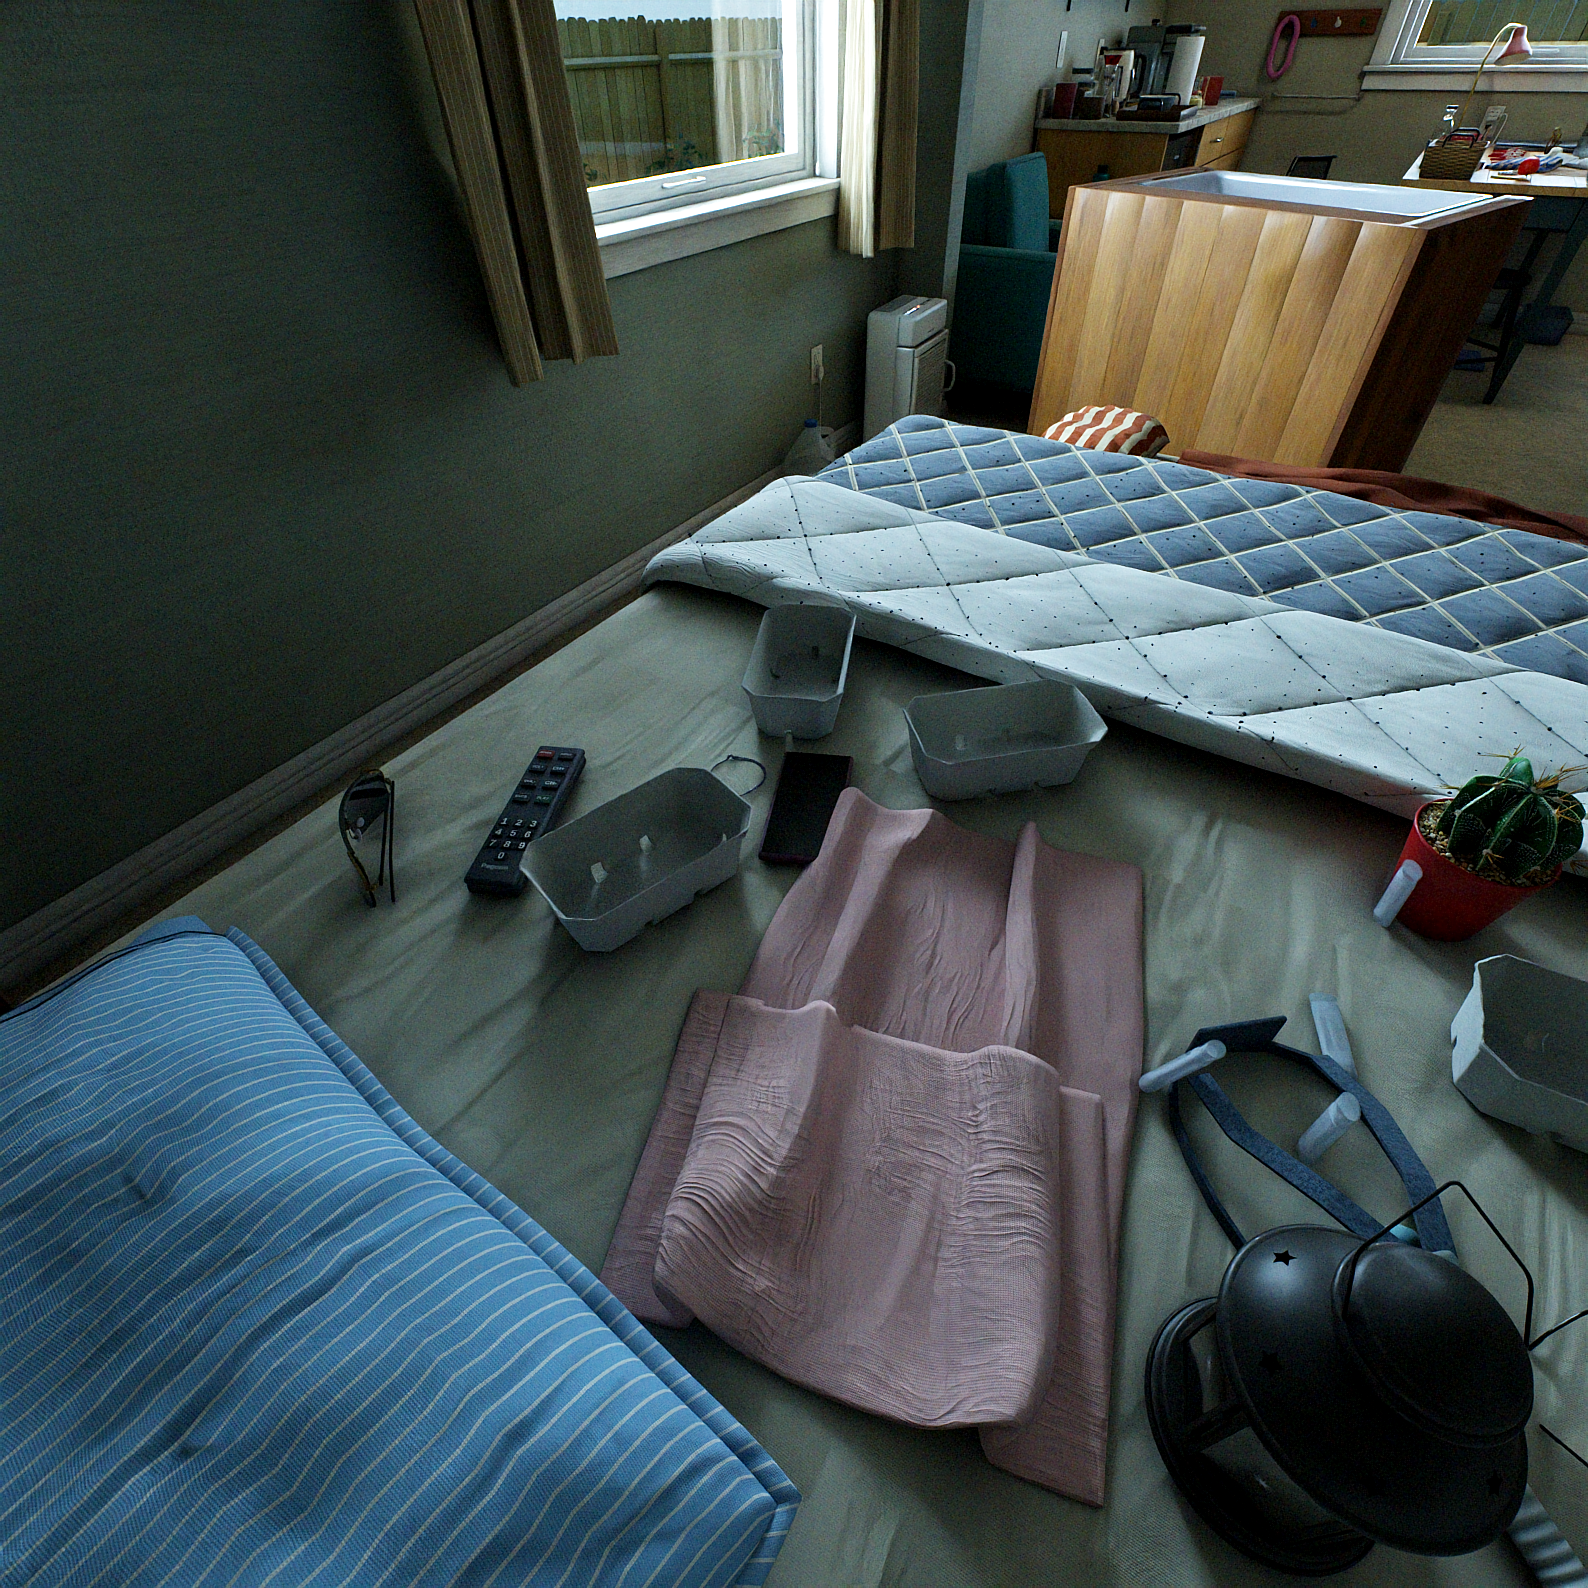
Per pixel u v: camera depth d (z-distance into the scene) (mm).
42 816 1381
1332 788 777
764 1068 593
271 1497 331
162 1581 310
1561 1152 552
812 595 1001
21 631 1268
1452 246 1886
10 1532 325
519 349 1621
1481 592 1068
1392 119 4123
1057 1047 611
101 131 1142
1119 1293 497
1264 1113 577
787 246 2461
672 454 2368
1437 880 645
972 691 844
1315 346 2019
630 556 2370
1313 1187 482
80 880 1466
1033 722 879
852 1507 425
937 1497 428
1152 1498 427
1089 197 2279
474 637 2008
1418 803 732
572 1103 588
